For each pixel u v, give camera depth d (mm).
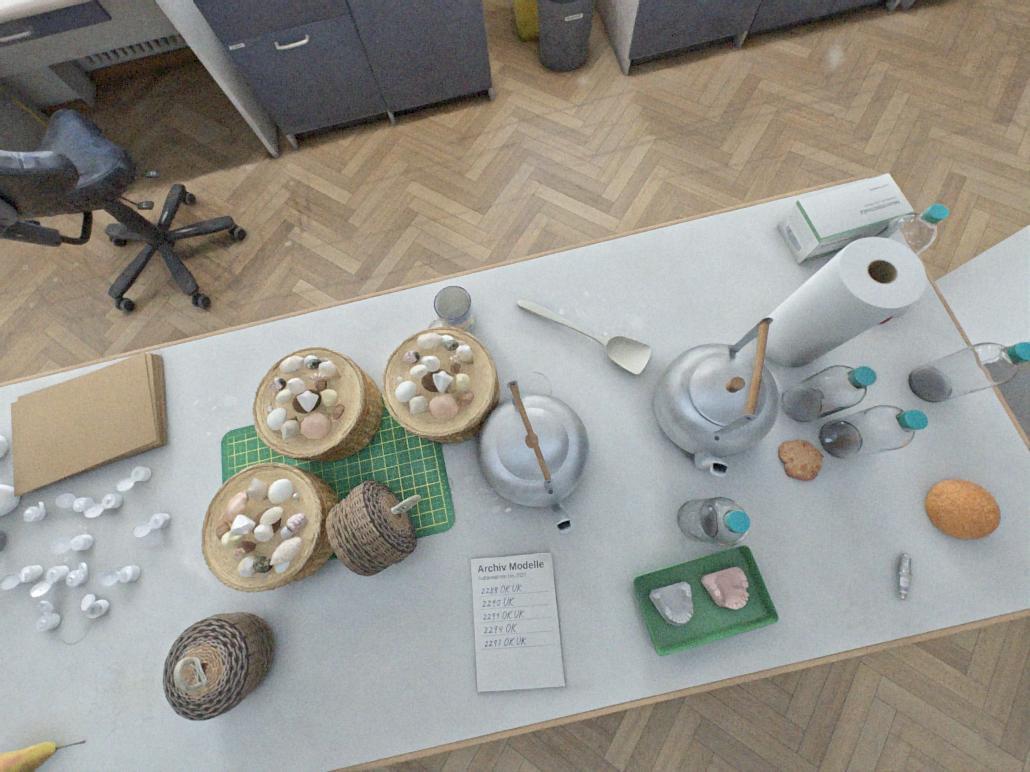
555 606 773
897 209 857
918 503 781
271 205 2162
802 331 755
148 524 858
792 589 758
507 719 735
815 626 740
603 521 813
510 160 2129
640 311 928
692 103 2144
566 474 728
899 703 1398
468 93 2162
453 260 1993
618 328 921
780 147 2033
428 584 805
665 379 782
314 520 742
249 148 2280
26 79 2249
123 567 856
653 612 762
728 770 1382
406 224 2069
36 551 879
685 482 822
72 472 890
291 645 793
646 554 791
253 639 741
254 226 2133
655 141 2096
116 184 1570
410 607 796
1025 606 725
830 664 1442
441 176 2134
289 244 2087
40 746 746
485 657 759
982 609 728
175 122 2374
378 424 879
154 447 911
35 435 920
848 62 2143
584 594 780
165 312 2031
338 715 756
